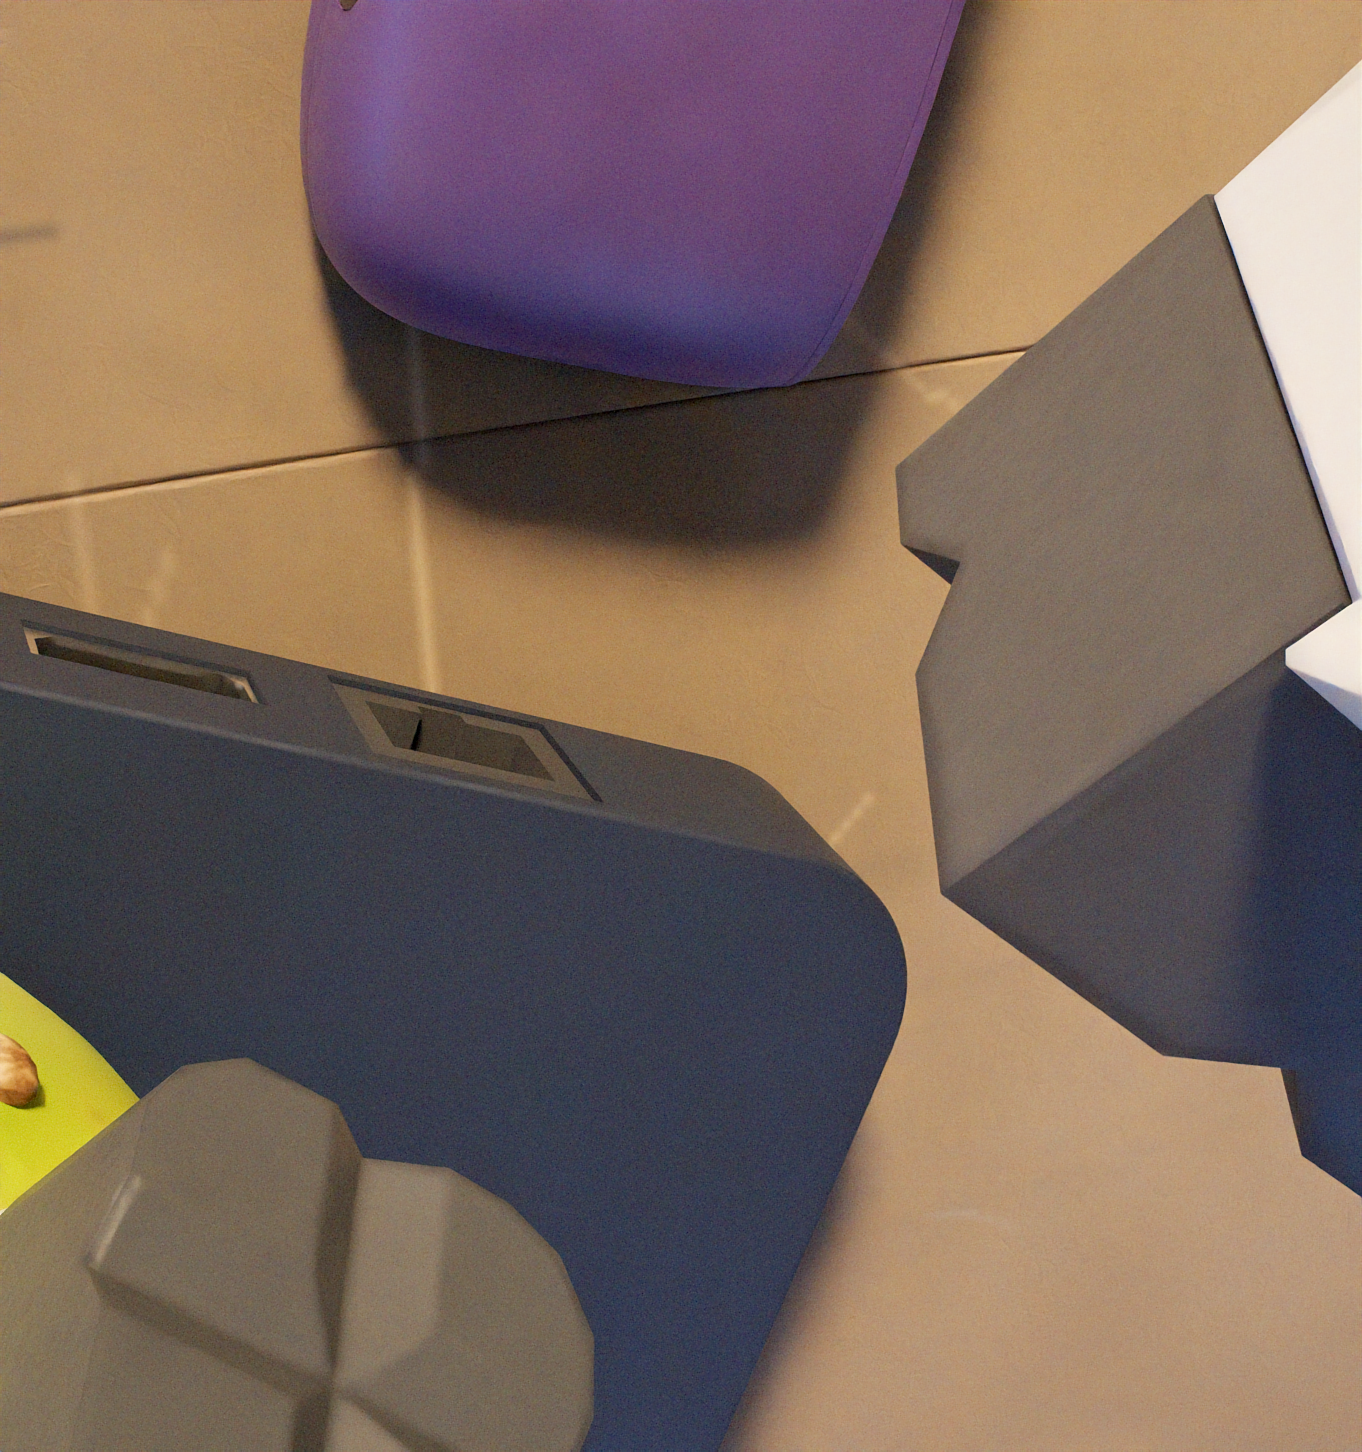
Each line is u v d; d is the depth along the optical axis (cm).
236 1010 15.2
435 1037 15.8
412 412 16.0
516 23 13.4
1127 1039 20.4
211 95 14.8
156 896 14.7
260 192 15.1
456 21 13.4
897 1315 20.7
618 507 16.8
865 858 18.7
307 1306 6.9
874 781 18.5
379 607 16.5
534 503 16.6
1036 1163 20.6
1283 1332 22.5
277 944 15.1
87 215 14.8
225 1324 6.8
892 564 17.8
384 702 16.2
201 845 14.7
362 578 16.4
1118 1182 21.0
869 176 14.6
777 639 17.7
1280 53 17.3
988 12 16.4
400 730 16.3
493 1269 7.5
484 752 16.6
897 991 17.0
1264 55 17.2
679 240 14.4
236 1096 7.2
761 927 16.3
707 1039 16.6
